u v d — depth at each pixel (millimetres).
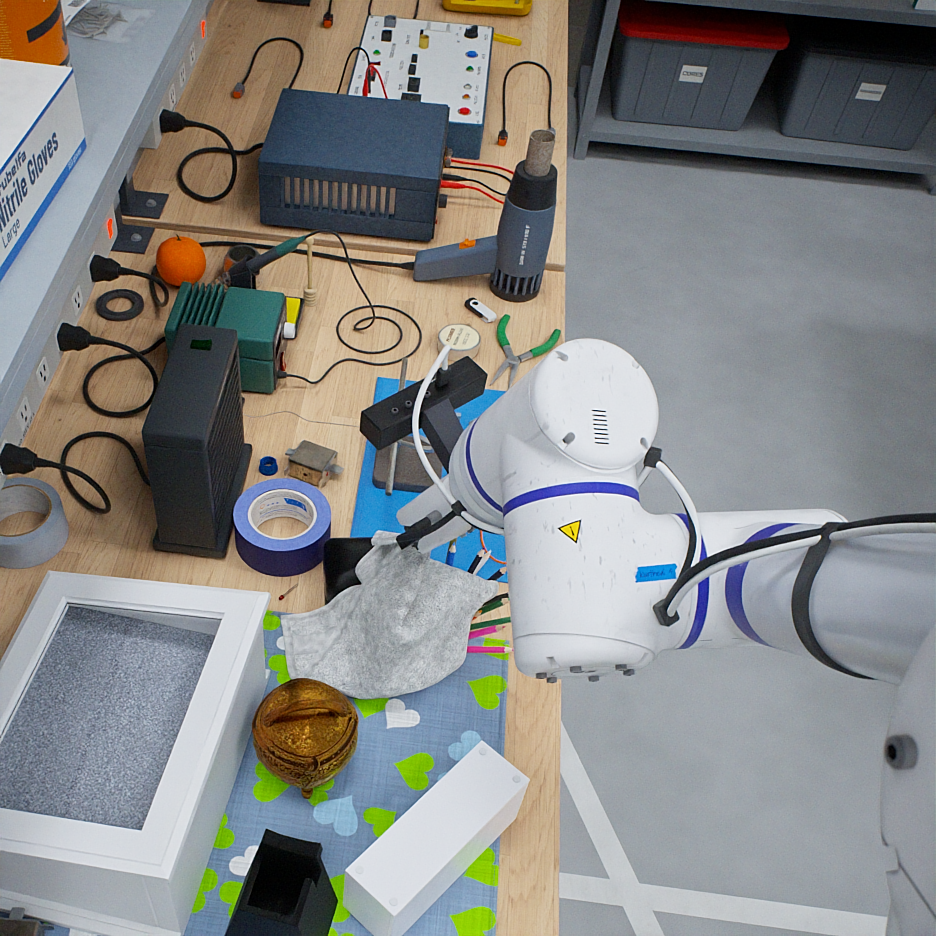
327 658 1137
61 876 924
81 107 913
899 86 3207
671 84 3303
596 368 725
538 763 1109
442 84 1853
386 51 1920
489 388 1465
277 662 1174
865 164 3354
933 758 219
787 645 649
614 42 3619
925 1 2986
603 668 734
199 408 1128
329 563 1198
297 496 1270
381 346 1512
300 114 1671
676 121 3404
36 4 851
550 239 1521
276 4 2157
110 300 1555
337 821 1060
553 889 1026
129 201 1676
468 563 1268
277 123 1652
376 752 1109
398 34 1962
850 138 3370
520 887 1026
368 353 1499
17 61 825
